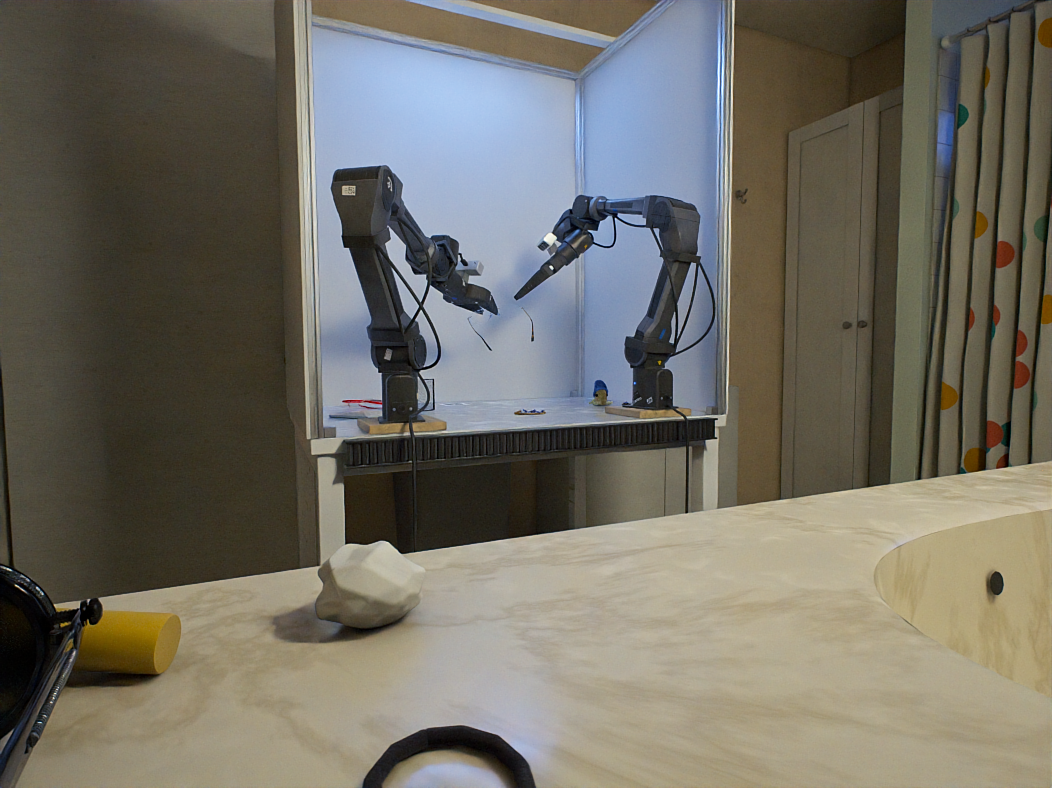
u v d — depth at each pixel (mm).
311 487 1519
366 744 168
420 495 1933
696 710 183
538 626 240
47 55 1606
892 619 246
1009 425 1780
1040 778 153
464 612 254
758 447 2977
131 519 1738
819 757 161
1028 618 415
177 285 1744
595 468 2144
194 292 1760
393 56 1591
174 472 1769
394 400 1033
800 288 2898
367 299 1001
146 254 1712
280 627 240
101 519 1712
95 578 1715
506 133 1733
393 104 1598
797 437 2943
